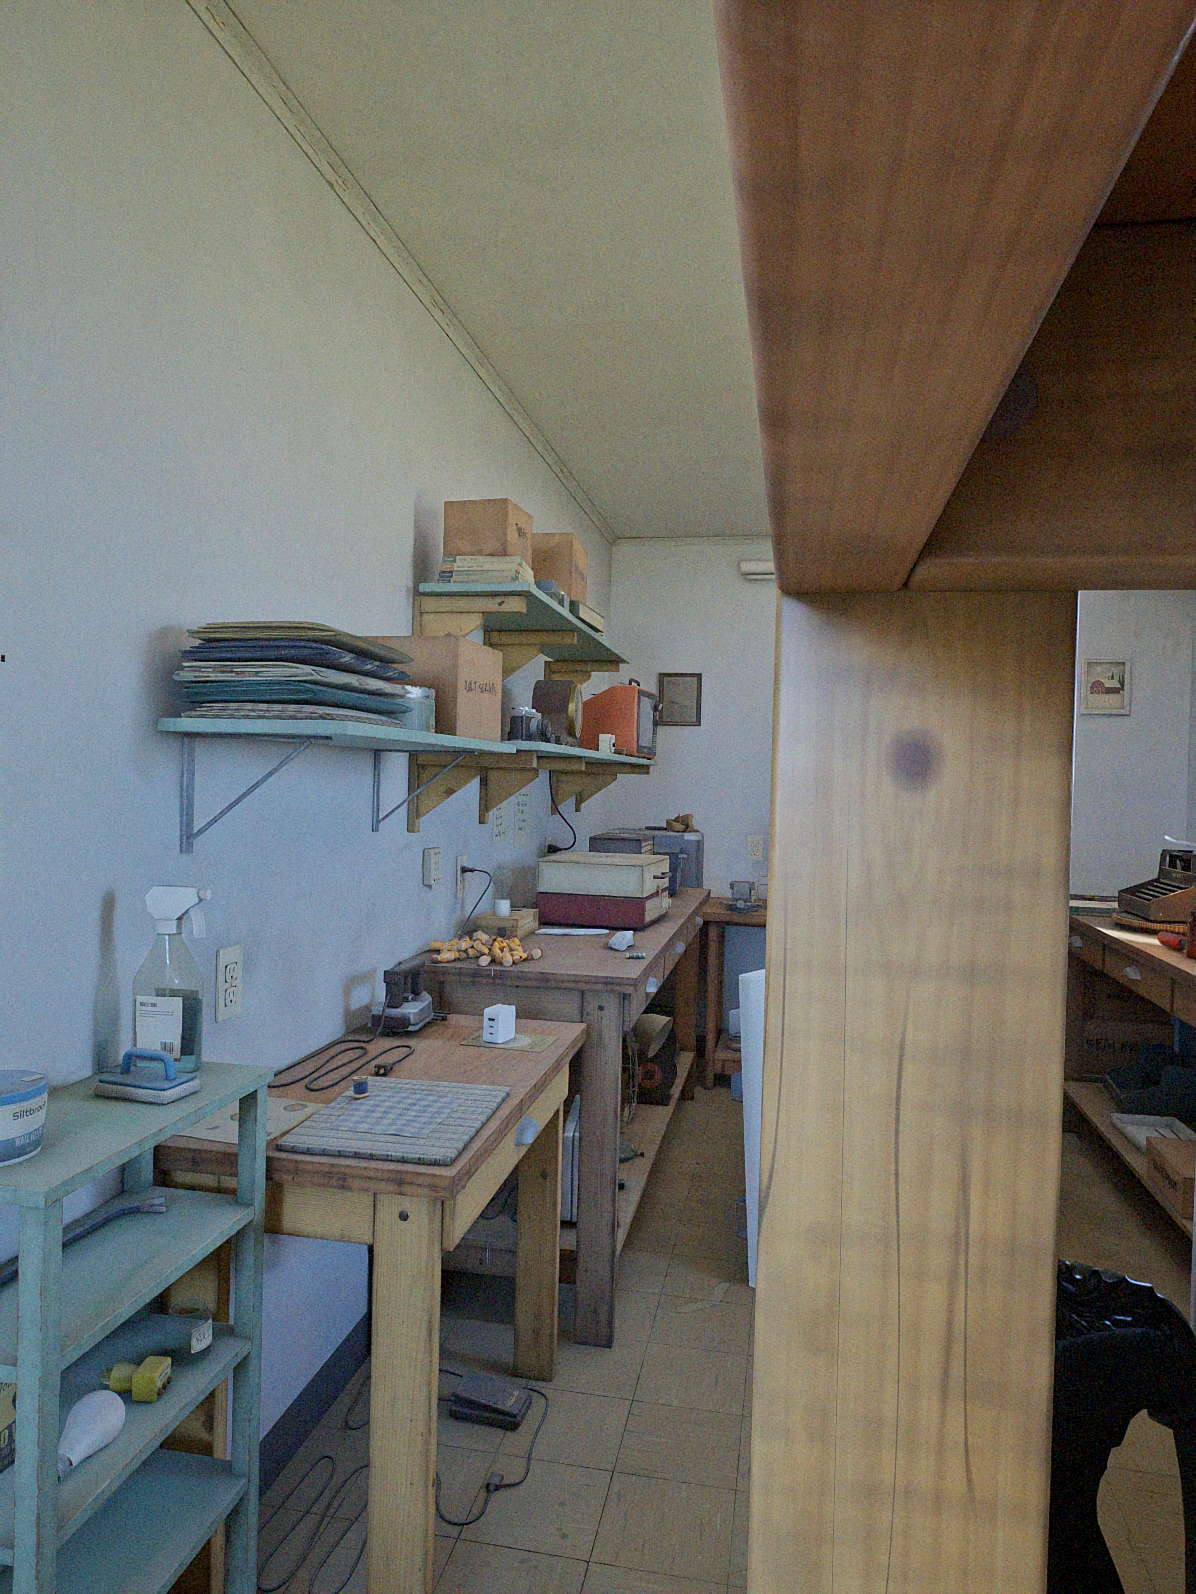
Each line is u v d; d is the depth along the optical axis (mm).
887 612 314
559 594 2671
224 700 1508
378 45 1629
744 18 79
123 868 1419
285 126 1785
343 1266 2165
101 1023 1383
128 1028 1440
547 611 2618
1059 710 305
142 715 1451
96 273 1330
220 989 1660
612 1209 2346
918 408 160
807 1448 320
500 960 2416
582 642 3195
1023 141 93
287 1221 1478
